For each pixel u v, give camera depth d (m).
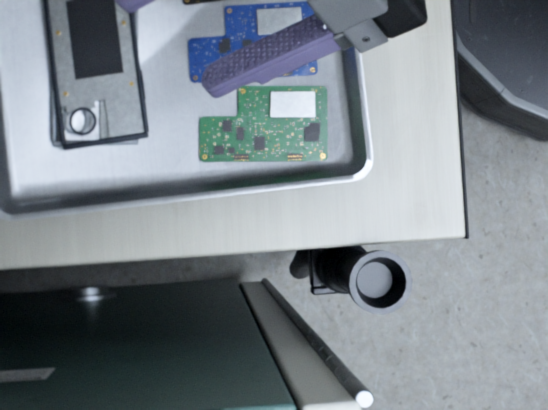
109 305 1.323
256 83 0.851
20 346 0.942
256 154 0.848
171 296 1.410
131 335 0.993
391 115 0.875
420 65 0.880
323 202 0.864
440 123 0.884
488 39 1.563
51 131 0.809
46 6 0.799
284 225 0.858
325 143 0.859
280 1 0.855
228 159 0.843
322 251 1.064
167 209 0.839
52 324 1.124
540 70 1.580
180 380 0.720
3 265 0.811
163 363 0.804
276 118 0.851
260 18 0.846
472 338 1.820
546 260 1.846
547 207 1.846
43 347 0.929
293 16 0.851
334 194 0.866
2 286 1.659
